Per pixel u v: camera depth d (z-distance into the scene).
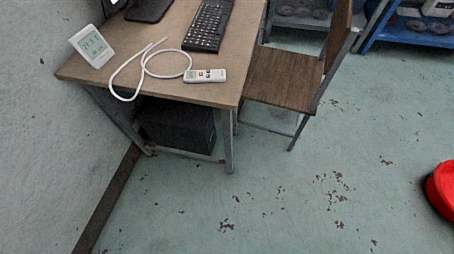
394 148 1.327
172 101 1.115
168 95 0.632
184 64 0.698
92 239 1.051
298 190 1.200
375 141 1.357
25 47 0.610
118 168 1.150
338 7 0.826
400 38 1.617
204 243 1.067
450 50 1.815
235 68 0.682
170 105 1.101
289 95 0.989
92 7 0.803
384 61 1.760
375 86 1.612
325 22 1.708
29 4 0.600
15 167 0.644
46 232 0.790
